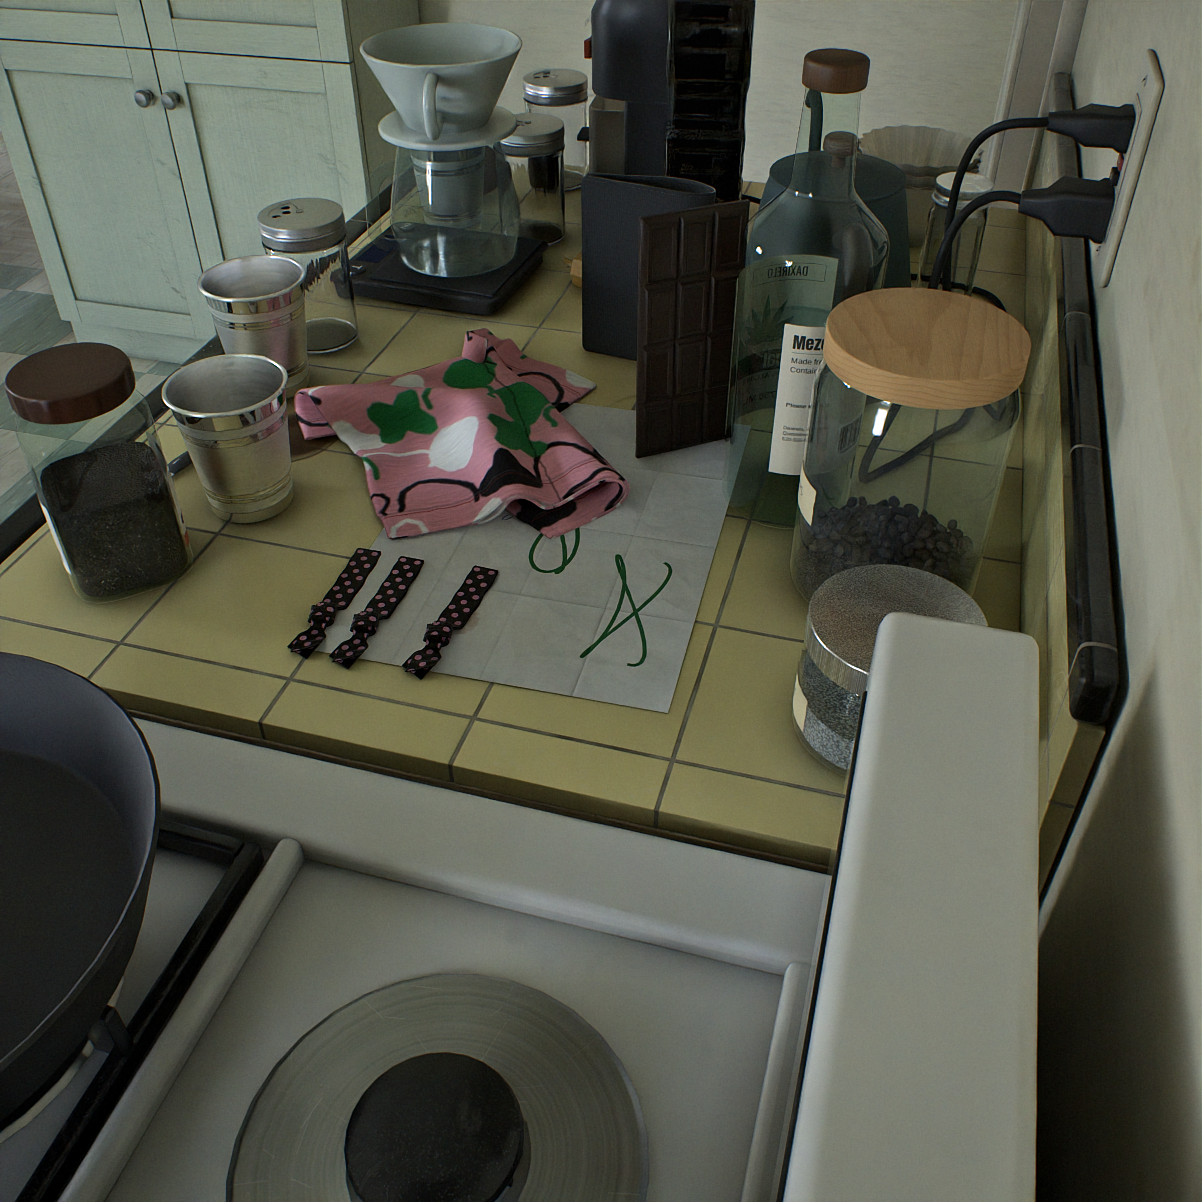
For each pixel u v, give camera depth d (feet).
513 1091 1.536
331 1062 1.568
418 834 1.817
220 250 8.218
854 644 1.797
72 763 1.769
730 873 1.759
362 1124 1.435
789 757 1.948
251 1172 1.452
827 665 1.806
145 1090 1.500
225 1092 1.542
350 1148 1.415
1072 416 1.961
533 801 1.936
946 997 1.009
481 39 3.078
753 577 2.314
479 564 2.343
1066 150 2.948
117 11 7.290
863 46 7.284
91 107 7.806
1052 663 1.779
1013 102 6.678
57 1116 1.515
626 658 2.131
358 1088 1.543
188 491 2.548
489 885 1.748
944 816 1.163
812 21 7.275
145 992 1.656
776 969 1.666
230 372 2.436
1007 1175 0.891
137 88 7.593
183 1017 1.578
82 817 1.709
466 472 2.530
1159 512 1.468
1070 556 1.714
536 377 2.894
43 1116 1.514
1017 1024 0.989
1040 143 3.693
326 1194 1.437
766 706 2.039
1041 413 2.459
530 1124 1.501
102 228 8.411
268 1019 1.624
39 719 1.771
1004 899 1.086
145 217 8.248
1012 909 1.078
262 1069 1.567
